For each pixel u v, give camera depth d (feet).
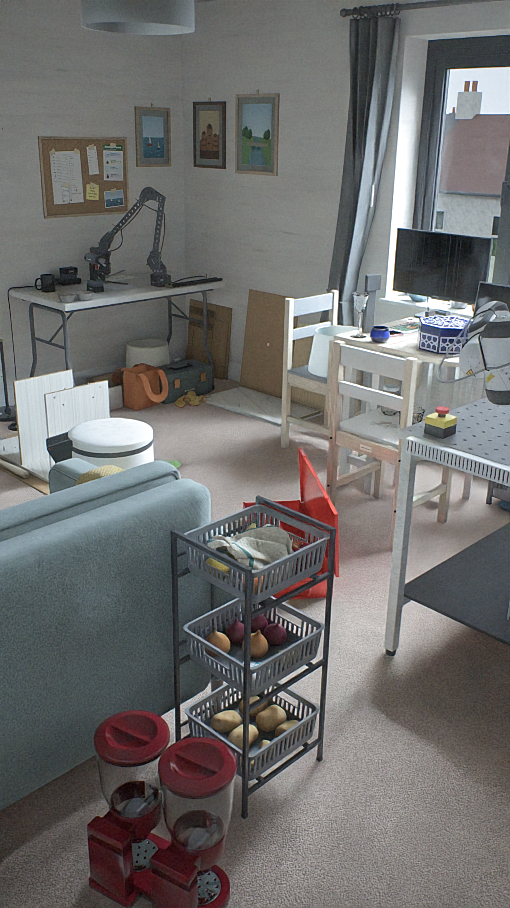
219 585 6.376
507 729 7.930
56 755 6.422
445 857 6.511
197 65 17.175
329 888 6.222
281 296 17.149
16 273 16.080
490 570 9.286
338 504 12.645
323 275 16.230
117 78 16.479
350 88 14.113
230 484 13.276
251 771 6.916
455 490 13.233
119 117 16.755
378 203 14.902
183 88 17.633
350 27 13.738
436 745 7.702
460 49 13.771
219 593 7.313
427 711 8.153
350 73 14.014
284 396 14.479
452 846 6.613
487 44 13.422
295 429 15.787
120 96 16.639
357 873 6.353
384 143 14.300
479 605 8.590
